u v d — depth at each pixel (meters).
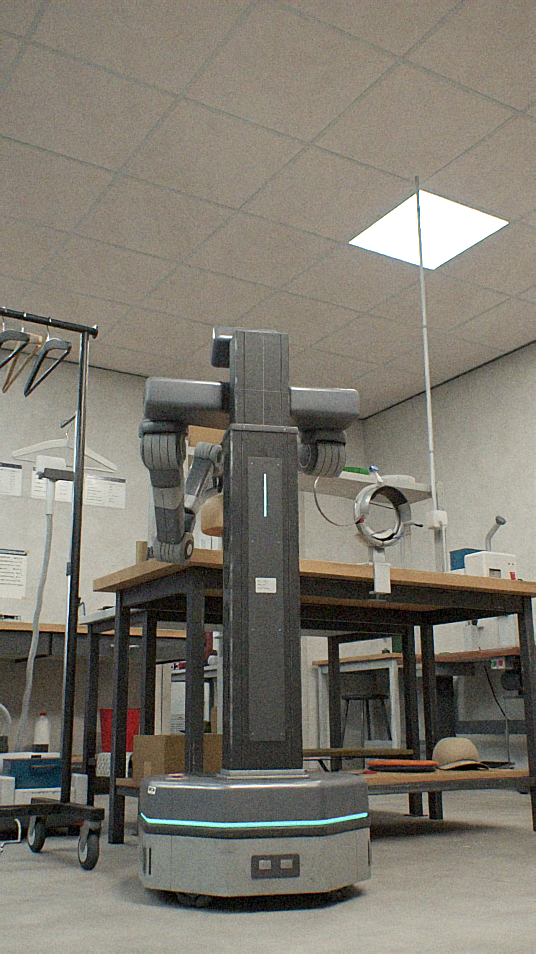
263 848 1.876
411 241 4.689
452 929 1.687
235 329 2.455
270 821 1.893
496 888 2.102
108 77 3.487
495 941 1.591
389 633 3.920
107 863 2.539
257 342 2.245
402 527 3.051
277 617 2.072
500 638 5.417
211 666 7.837
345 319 5.579
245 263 4.893
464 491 6.334
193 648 2.648
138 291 5.199
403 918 1.786
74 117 3.713
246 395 2.206
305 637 6.694
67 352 2.700
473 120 3.752
